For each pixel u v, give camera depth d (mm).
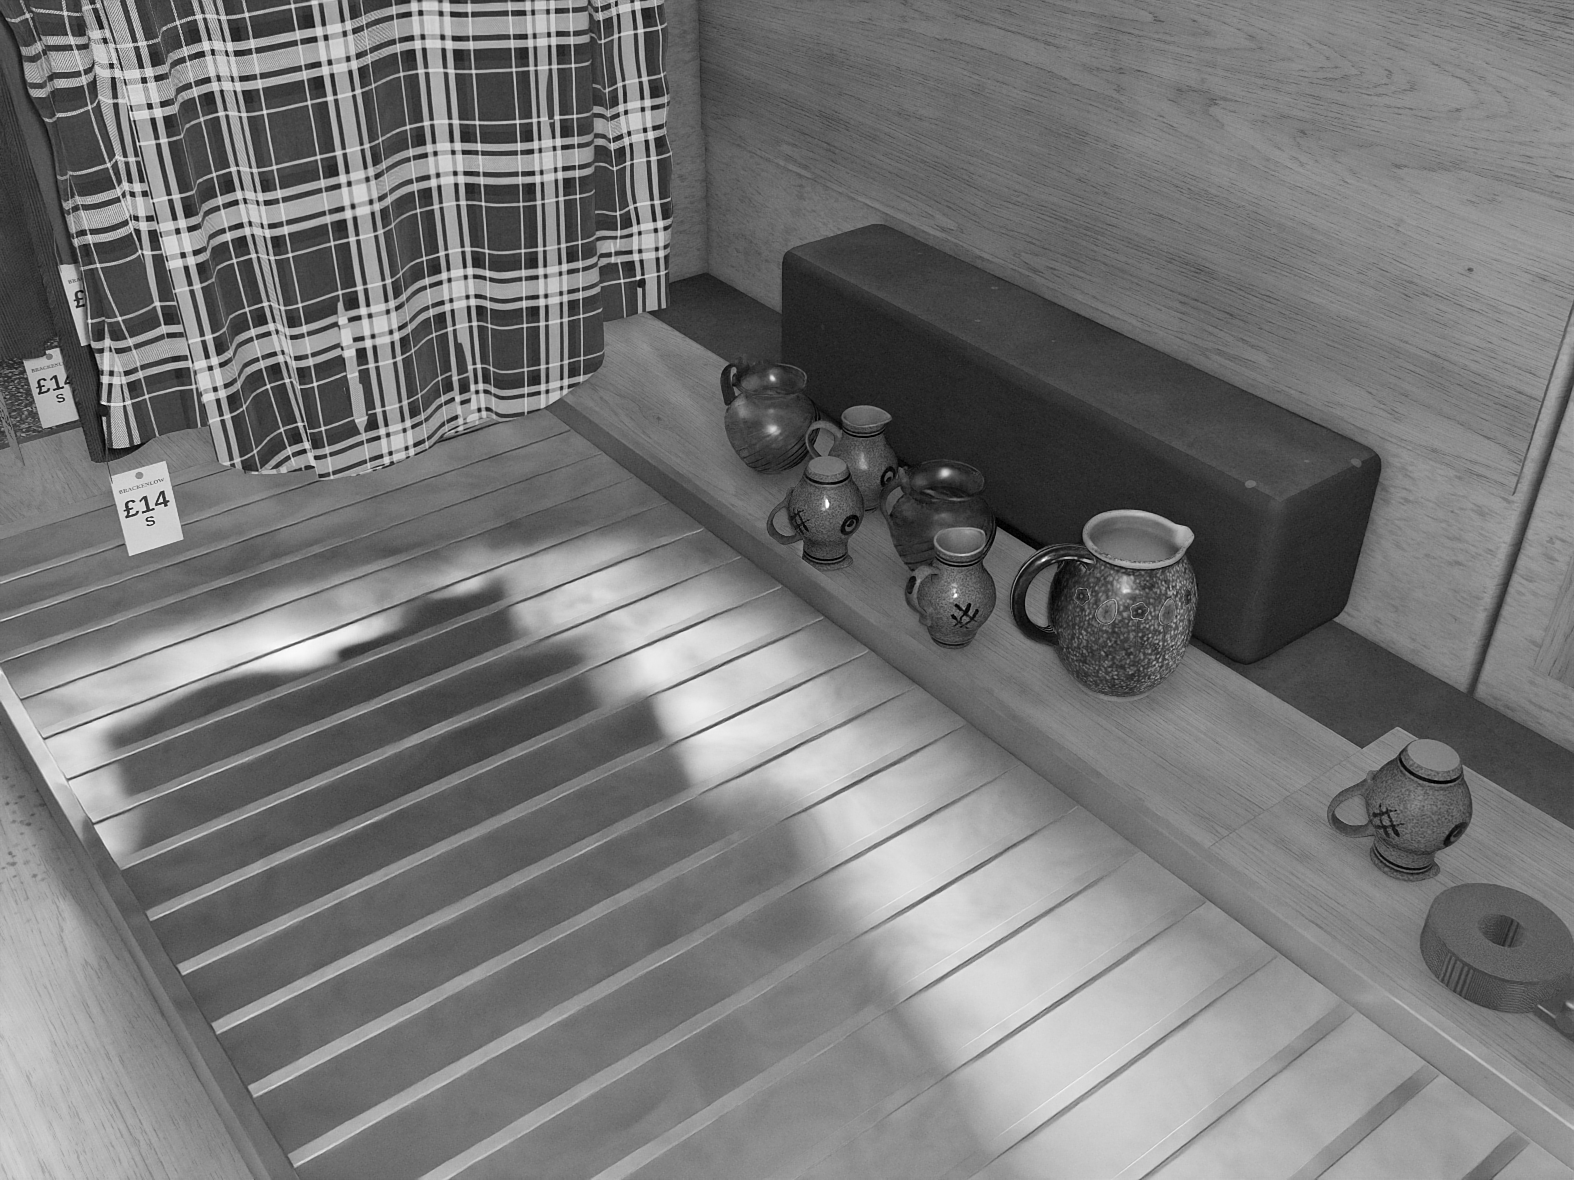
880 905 1257
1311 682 1570
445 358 1316
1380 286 1473
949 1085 1114
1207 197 1598
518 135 1233
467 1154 1063
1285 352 1586
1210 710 1514
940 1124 1087
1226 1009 1171
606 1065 1127
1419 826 1273
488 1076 1119
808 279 1917
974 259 1918
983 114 1813
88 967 1243
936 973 1195
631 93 1288
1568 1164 1063
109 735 1428
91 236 1080
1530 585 1467
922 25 1843
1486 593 1504
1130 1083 1116
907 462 1889
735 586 1629
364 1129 1082
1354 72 1420
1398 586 1581
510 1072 1121
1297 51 1459
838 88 2005
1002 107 1785
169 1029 1193
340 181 1162
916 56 1870
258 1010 1164
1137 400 1614
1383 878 1329
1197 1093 1109
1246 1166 1061
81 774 1384
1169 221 1648
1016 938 1228
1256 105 1514
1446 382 1452
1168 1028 1153
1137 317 1729
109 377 1139
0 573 1644
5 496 1833
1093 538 1520
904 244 1955
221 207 1141
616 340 2184
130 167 1076
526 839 1318
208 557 1670
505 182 1247
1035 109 1746
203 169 1121
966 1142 1075
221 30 1072
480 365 1339
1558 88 1280
